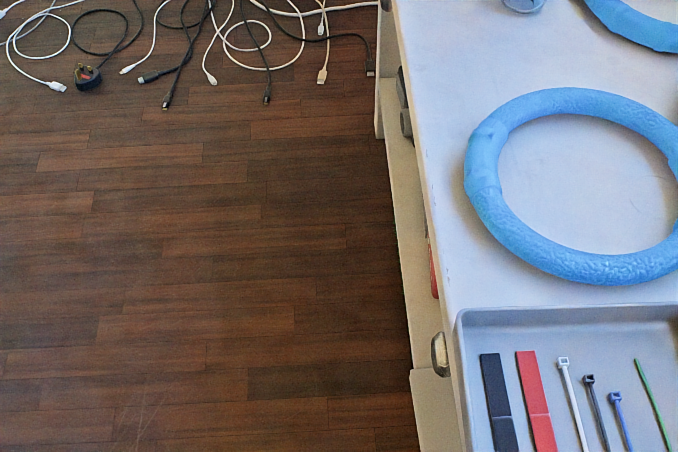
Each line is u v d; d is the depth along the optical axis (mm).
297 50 1440
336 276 1122
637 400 417
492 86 581
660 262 449
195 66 1417
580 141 544
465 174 503
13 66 1428
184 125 1321
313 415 988
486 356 433
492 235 493
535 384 421
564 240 490
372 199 1212
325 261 1139
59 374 1028
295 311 1086
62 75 1408
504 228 468
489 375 425
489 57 602
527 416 413
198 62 1424
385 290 1106
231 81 1389
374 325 1070
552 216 502
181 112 1341
